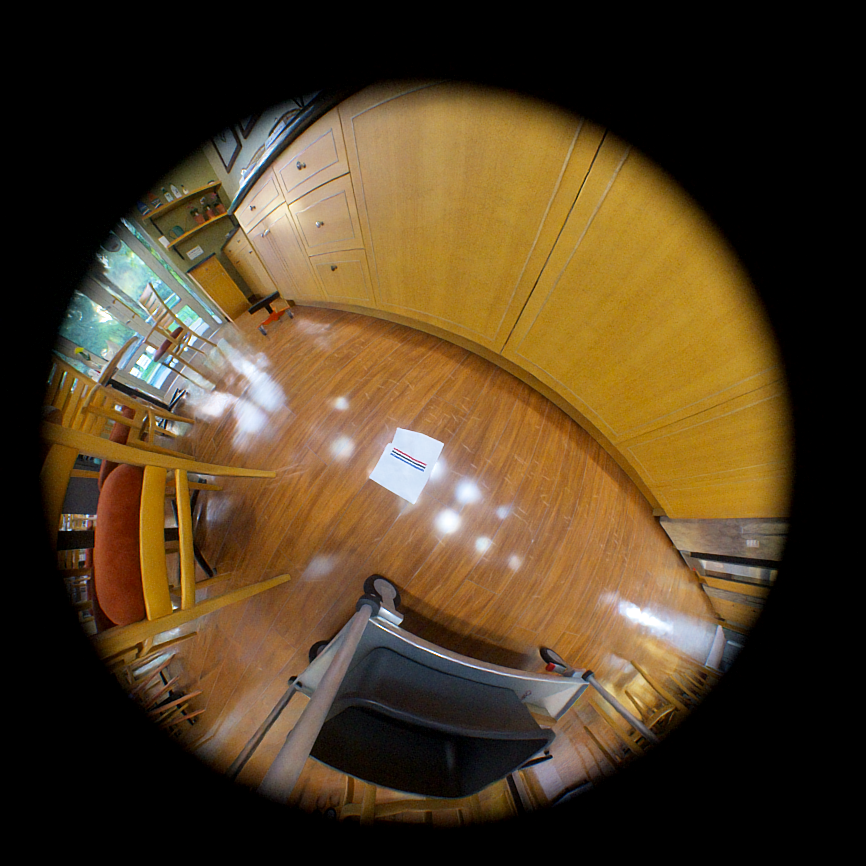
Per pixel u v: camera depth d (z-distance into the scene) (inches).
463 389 23.66
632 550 14.90
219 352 33.32
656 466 11.60
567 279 7.28
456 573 16.61
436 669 7.59
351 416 22.37
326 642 12.40
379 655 7.29
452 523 18.39
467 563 16.94
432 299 18.41
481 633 13.79
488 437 21.43
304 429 21.92
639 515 16.78
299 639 12.58
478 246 9.05
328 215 8.35
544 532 17.61
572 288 7.66
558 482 19.52
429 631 14.18
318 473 20.04
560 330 12.13
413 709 3.43
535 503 18.80
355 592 15.74
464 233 8.27
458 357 25.74
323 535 17.76
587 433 21.90
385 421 22.08
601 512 17.79
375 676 5.22
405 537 17.95
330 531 17.95
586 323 9.38
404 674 6.11
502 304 14.01
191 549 5.79
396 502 19.11
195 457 20.64
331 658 7.61
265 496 18.91
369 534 17.99
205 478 19.30
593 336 9.82
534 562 16.50
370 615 8.66
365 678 4.97
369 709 5.31
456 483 19.73
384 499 19.20
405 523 18.42
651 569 12.52
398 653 8.22
